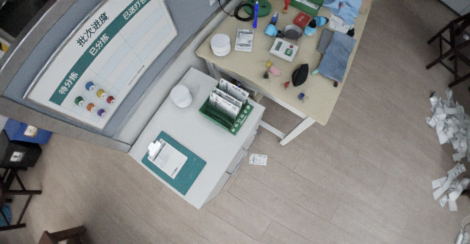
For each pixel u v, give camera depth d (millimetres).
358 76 1591
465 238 1010
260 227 1283
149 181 1418
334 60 761
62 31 309
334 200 1301
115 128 643
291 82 770
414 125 1419
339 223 1245
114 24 410
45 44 289
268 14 884
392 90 1533
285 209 1310
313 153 1418
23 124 1225
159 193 1388
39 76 301
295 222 1276
